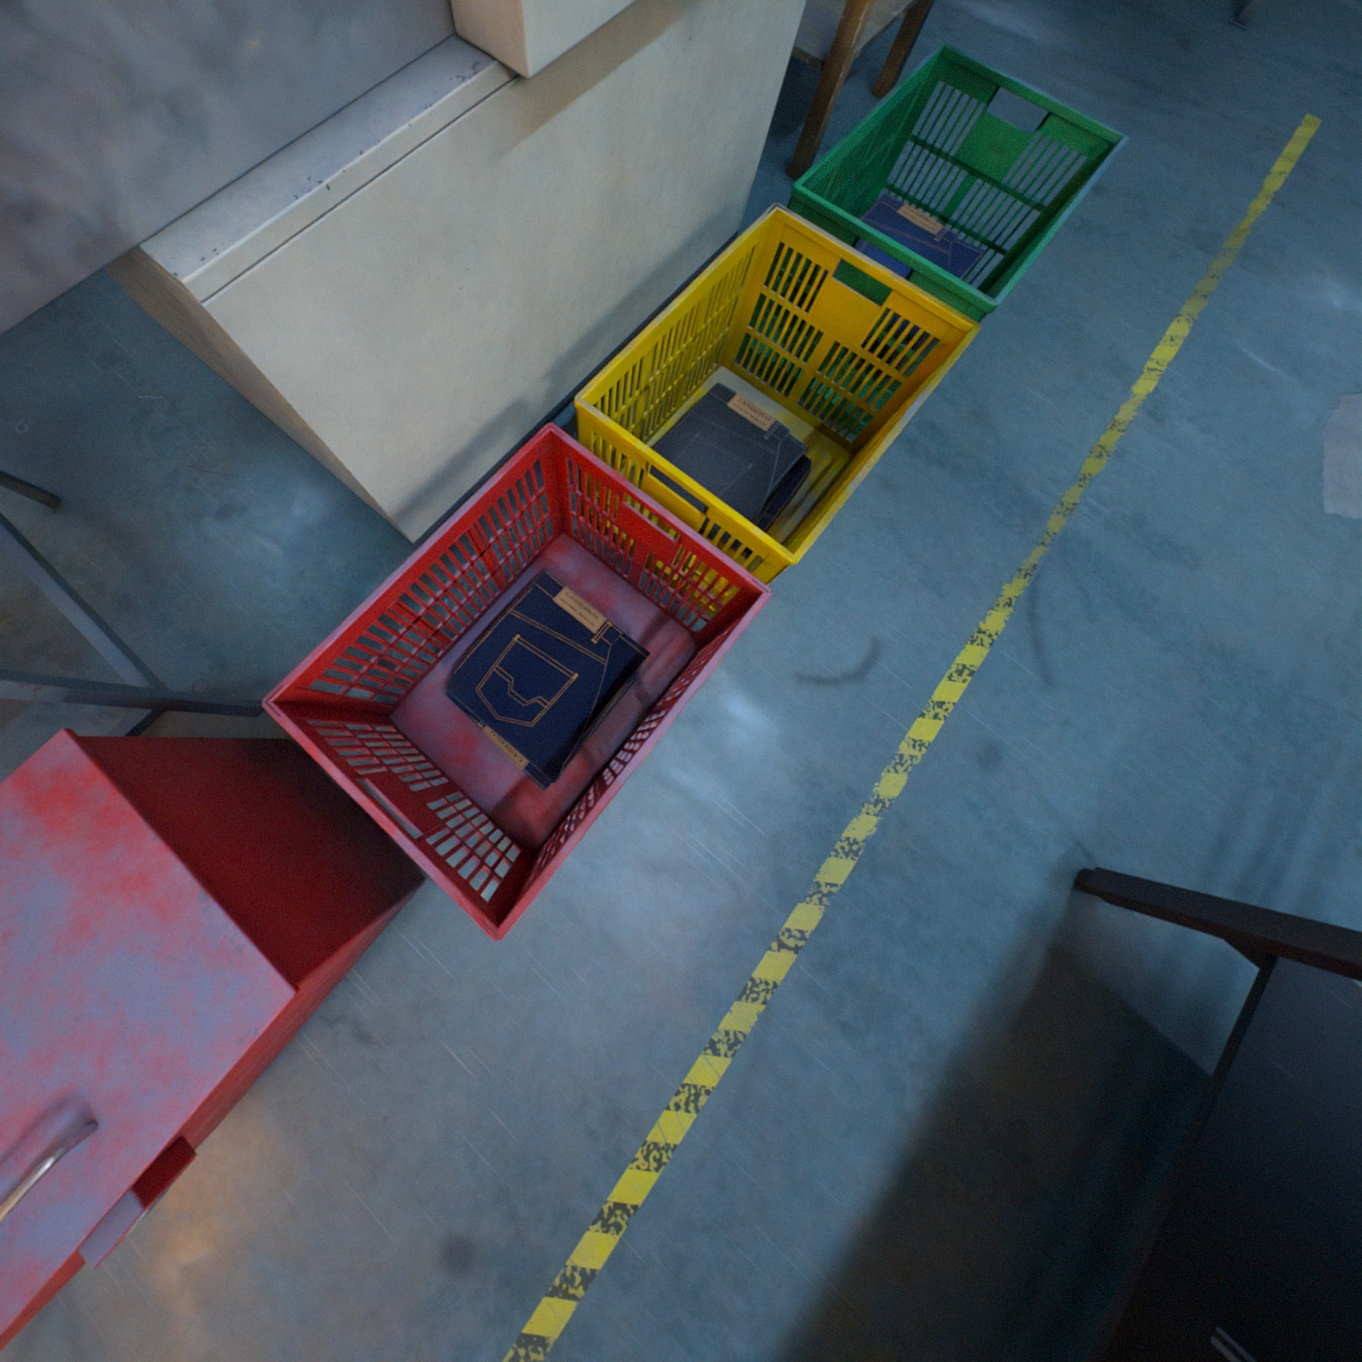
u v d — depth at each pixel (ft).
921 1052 2.595
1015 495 3.510
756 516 3.084
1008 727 3.064
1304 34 5.025
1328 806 2.974
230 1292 2.288
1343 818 2.957
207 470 3.437
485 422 2.645
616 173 2.204
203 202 1.309
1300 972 2.045
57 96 1.019
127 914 1.512
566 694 2.748
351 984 2.627
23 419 3.518
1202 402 3.761
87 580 3.204
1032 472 3.564
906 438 3.621
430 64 1.476
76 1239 1.306
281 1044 2.261
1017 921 2.772
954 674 3.147
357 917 1.992
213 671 3.061
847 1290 2.332
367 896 2.162
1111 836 2.903
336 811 2.587
